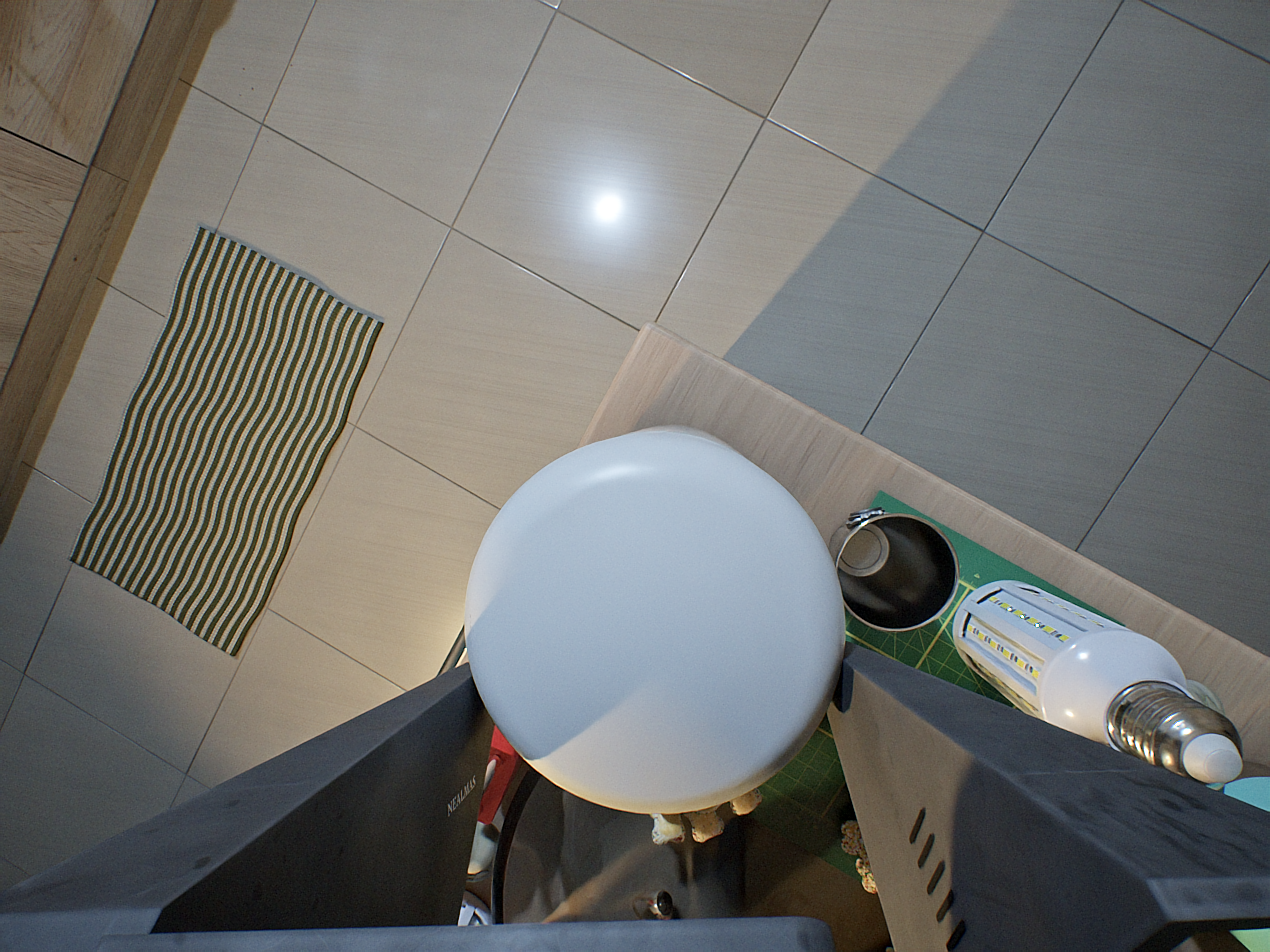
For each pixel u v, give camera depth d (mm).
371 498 1284
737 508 112
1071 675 219
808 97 1127
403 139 1214
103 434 1338
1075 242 1100
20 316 1151
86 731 1406
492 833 313
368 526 1290
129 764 1401
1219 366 1091
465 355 1237
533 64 1176
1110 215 1090
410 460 1268
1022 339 1122
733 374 305
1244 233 1069
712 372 306
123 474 1330
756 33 1127
